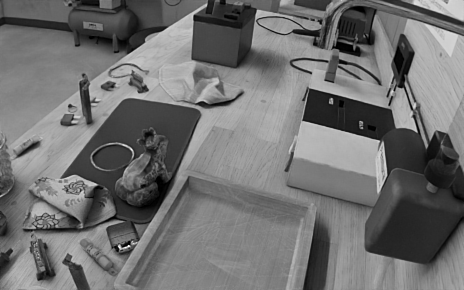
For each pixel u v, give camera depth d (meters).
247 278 0.409
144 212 0.486
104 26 3.003
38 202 0.473
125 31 3.014
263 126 0.695
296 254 0.441
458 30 0.213
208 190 0.523
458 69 0.376
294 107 0.768
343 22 1.167
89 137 0.617
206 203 0.506
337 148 0.554
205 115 0.709
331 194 0.544
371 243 0.332
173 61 0.907
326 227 0.495
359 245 0.470
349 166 0.519
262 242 0.456
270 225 0.482
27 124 2.133
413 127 0.520
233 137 0.656
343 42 1.187
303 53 1.044
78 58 3.000
